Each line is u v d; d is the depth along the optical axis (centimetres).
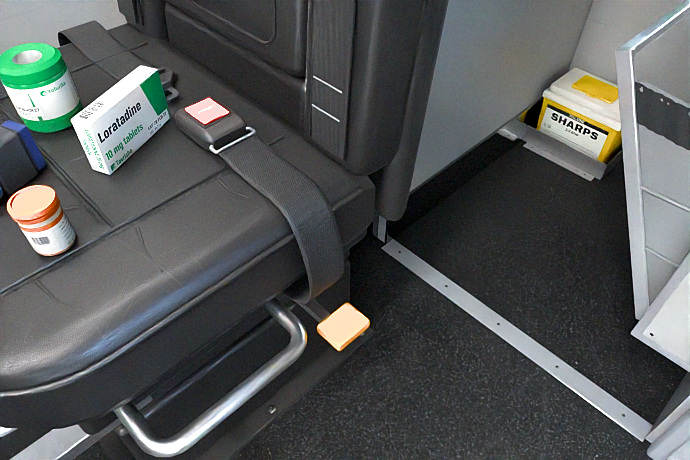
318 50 48.3
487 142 118.1
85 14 88.0
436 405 85.8
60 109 55.9
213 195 51.1
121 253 46.0
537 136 129.3
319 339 86.7
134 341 42.7
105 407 45.0
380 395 86.9
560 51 121.6
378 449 80.9
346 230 57.4
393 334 94.7
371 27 43.9
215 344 58.5
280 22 51.5
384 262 105.9
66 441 59.3
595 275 104.1
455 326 95.9
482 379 88.9
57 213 43.8
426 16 49.2
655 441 79.1
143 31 73.1
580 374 89.4
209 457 79.2
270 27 53.0
